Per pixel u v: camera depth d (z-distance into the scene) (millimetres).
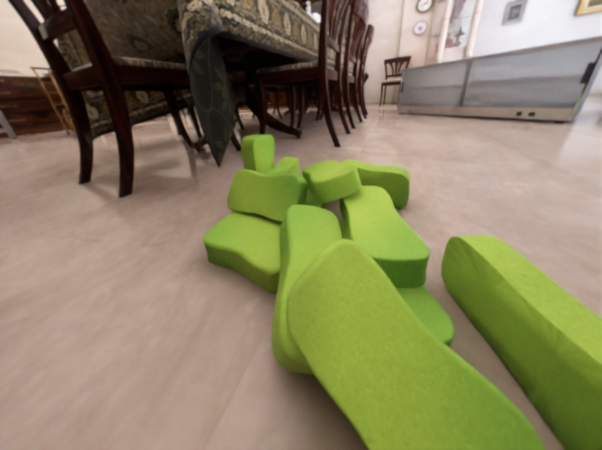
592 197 429
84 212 516
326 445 149
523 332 164
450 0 2234
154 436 158
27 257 368
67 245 393
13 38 2773
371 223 269
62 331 239
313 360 128
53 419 171
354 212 297
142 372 197
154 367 200
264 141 499
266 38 704
